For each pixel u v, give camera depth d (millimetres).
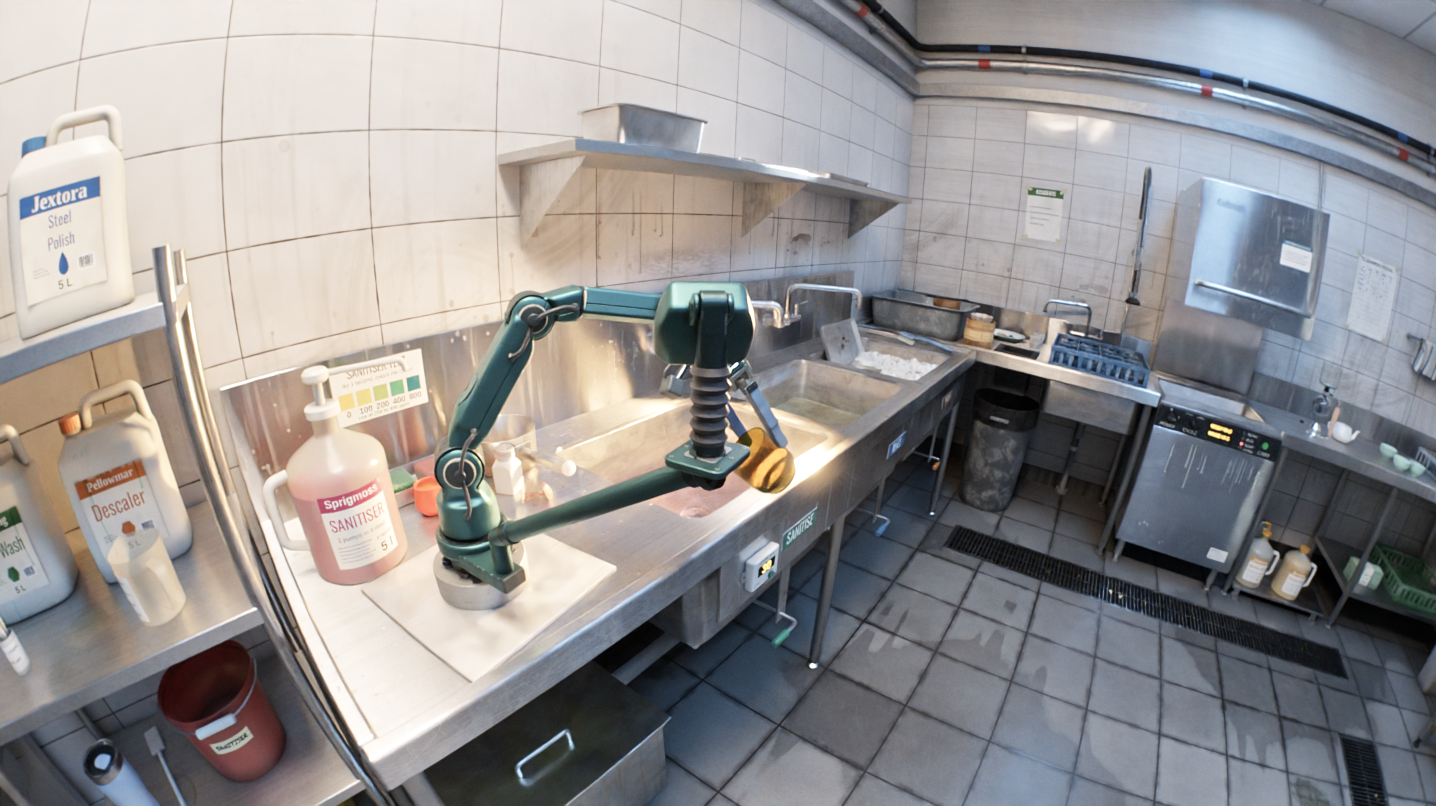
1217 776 1062
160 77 427
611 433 1380
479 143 1005
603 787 977
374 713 509
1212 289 1601
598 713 1096
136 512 476
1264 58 1481
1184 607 1867
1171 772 1134
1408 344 1351
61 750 364
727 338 469
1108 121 2193
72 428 389
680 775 1301
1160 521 2016
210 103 529
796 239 2150
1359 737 922
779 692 1606
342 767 667
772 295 2070
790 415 1509
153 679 603
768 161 1855
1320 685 1236
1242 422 1713
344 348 900
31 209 223
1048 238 2620
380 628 643
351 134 775
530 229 1129
